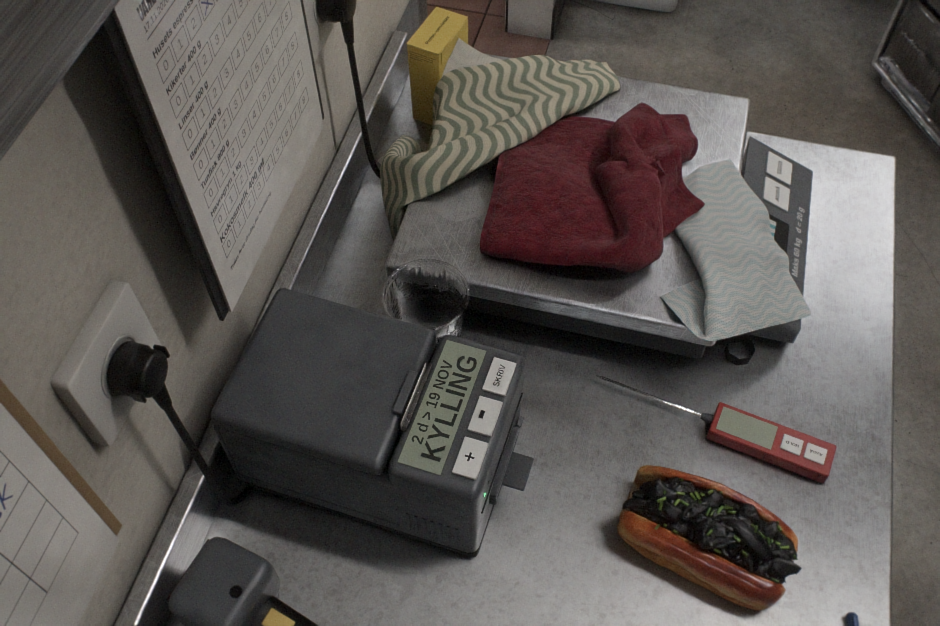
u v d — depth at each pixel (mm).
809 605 784
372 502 774
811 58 2500
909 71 2321
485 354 767
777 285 905
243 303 845
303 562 809
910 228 2168
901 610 1674
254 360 763
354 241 1008
